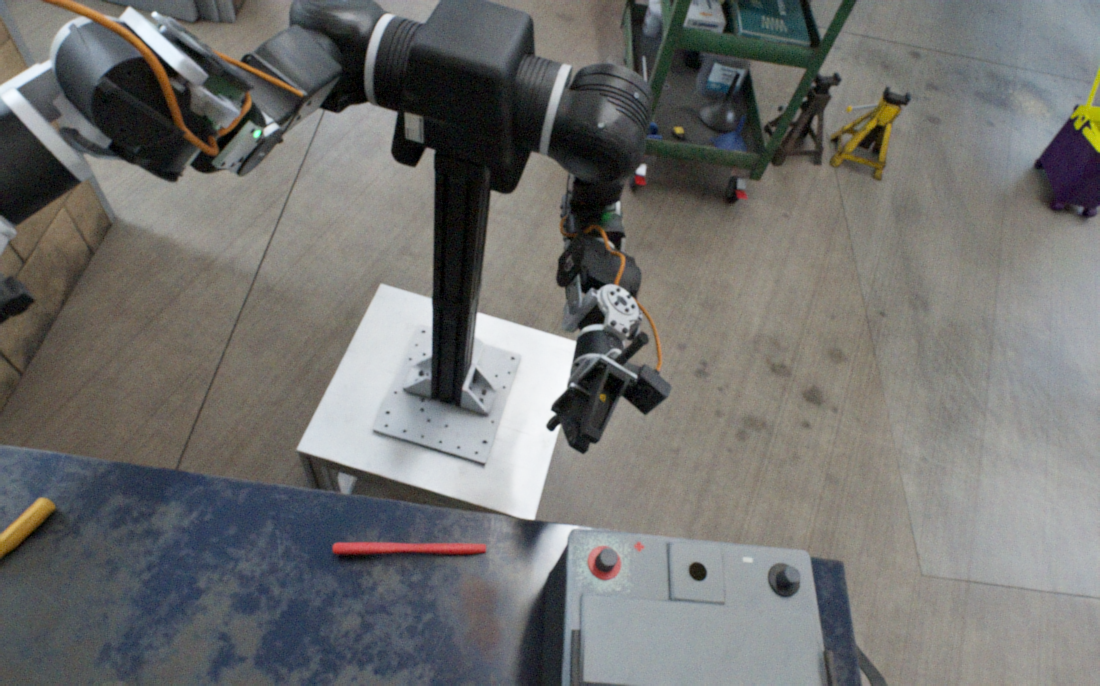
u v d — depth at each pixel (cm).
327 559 76.8
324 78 67.4
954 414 208.7
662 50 195.3
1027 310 238.0
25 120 35.4
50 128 35.9
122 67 36.8
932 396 211.3
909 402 208.7
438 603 76.0
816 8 329.3
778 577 64.9
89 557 73.3
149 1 251.9
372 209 219.5
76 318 183.6
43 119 36.7
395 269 207.9
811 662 61.0
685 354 206.3
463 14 71.3
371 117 242.6
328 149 231.1
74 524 74.9
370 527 79.4
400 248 212.5
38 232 170.1
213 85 50.1
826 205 252.4
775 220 244.0
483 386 133.6
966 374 218.1
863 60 310.2
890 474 193.9
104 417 170.0
